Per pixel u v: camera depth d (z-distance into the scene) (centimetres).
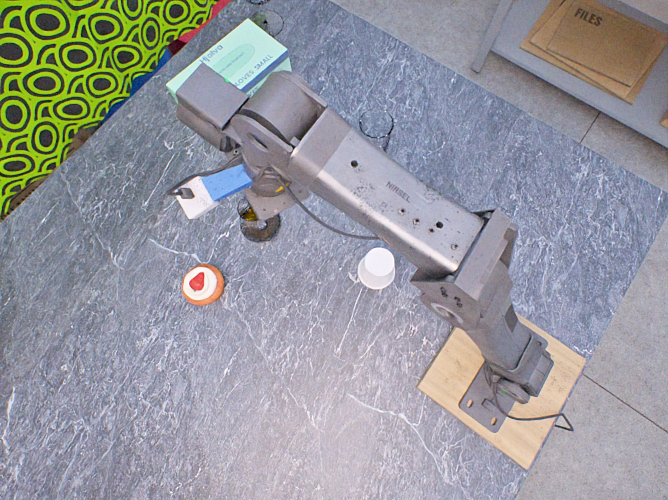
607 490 132.4
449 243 33.4
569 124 172.6
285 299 75.4
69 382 71.4
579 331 73.3
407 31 187.8
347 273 76.8
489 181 82.1
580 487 132.7
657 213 79.8
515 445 66.3
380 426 68.9
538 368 55.8
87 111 83.1
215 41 93.0
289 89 32.6
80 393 70.9
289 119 32.7
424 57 91.2
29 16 65.4
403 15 190.6
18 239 79.3
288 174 35.9
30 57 68.5
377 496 65.9
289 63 87.4
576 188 81.5
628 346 145.7
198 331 73.8
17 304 75.6
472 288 32.1
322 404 70.0
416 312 74.5
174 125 86.6
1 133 71.2
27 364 72.4
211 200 43.6
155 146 85.1
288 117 32.6
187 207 44.1
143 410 70.0
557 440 136.9
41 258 78.1
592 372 143.2
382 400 70.1
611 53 161.1
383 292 75.6
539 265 76.9
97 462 67.7
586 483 133.1
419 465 67.1
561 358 70.3
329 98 88.2
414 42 185.9
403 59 91.1
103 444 68.5
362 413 69.5
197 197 43.8
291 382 71.1
